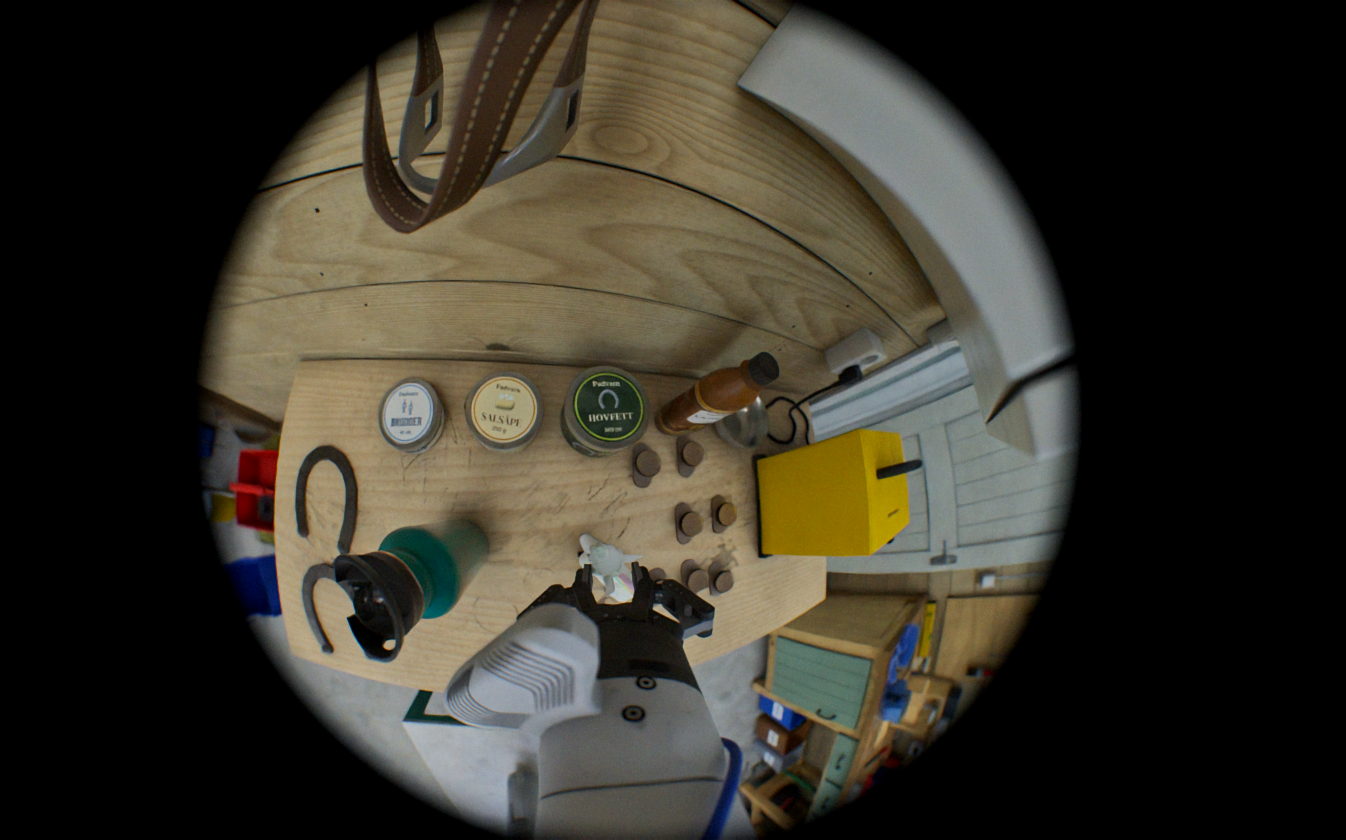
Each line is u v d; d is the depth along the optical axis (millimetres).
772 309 322
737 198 173
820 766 652
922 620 648
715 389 319
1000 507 424
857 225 172
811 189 150
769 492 447
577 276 259
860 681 560
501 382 346
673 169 151
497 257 215
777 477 435
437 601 127
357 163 73
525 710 57
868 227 170
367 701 405
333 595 180
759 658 1221
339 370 279
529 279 252
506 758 246
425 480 308
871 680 525
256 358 177
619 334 369
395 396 286
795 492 393
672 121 111
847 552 281
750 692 1117
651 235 216
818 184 143
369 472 272
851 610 985
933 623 617
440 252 188
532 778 225
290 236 81
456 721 263
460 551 180
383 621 76
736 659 1178
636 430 361
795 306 312
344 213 101
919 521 814
